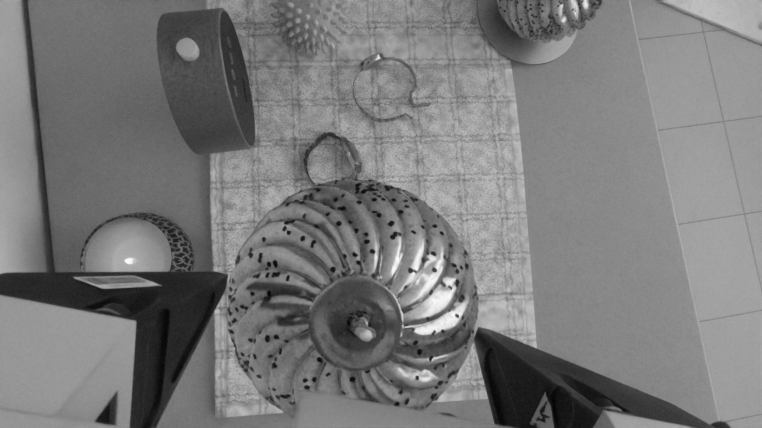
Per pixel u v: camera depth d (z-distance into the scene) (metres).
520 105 0.405
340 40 0.362
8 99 0.345
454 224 0.385
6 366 0.055
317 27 0.341
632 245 0.402
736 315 1.339
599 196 0.403
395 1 0.399
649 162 0.411
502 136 0.396
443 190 0.387
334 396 0.050
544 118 0.406
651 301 0.398
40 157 0.373
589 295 0.394
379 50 0.394
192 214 0.371
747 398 1.318
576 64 0.413
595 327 0.392
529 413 0.103
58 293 0.078
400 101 0.391
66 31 0.376
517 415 0.108
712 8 1.414
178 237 0.336
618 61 0.417
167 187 0.371
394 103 0.390
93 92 0.373
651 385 0.391
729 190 1.375
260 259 0.135
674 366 0.395
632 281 0.399
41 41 0.373
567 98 0.409
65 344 0.061
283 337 0.126
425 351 0.129
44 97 0.369
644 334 0.395
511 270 0.386
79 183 0.365
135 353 0.072
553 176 0.401
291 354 0.125
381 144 0.386
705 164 1.376
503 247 0.387
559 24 0.351
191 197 0.372
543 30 0.363
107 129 0.371
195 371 0.360
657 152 0.412
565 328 0.389
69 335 0.063
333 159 0.381
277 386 0.132
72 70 0.373
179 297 0.094
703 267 1.344
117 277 0.098
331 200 0.141
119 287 0.090
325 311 0.112
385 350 0.112
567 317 0.390
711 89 1.402
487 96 0.398
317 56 0.388
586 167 0.405
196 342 0.113
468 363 0.375
